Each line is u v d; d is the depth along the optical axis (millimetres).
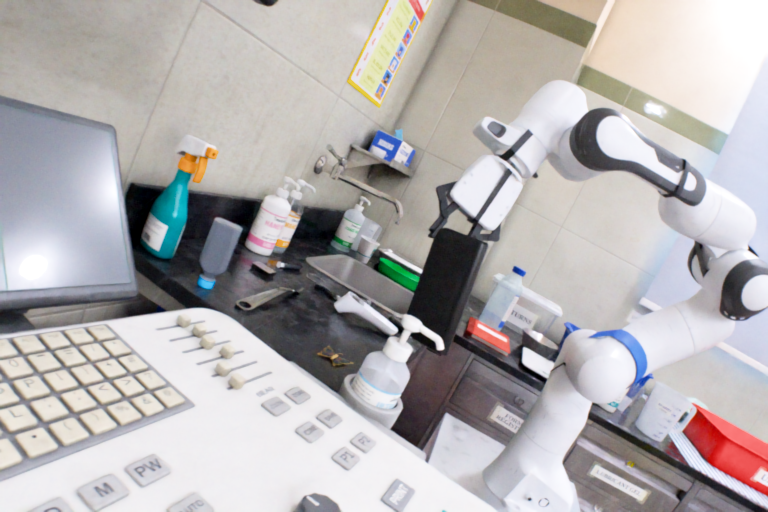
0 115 330
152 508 249
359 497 350
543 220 2015
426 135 1736
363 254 1559
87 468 249
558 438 882
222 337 484
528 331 1682
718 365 1816
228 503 282
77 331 355
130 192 773
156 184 836
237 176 1055
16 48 493
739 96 1746
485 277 2101
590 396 803
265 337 725
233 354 452
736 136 1705
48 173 364
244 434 356
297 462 356
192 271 822
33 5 485
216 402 377
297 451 369
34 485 220
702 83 1789
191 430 329
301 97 1121
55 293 350
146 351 391
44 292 341
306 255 1313
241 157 1032
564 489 895
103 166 422
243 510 283
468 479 928
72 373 311
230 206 1051
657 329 833
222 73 843
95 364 336
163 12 656
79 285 372
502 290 1615
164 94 745
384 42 1341
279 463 344
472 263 727
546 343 1670
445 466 938
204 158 769
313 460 368
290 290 925
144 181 804
